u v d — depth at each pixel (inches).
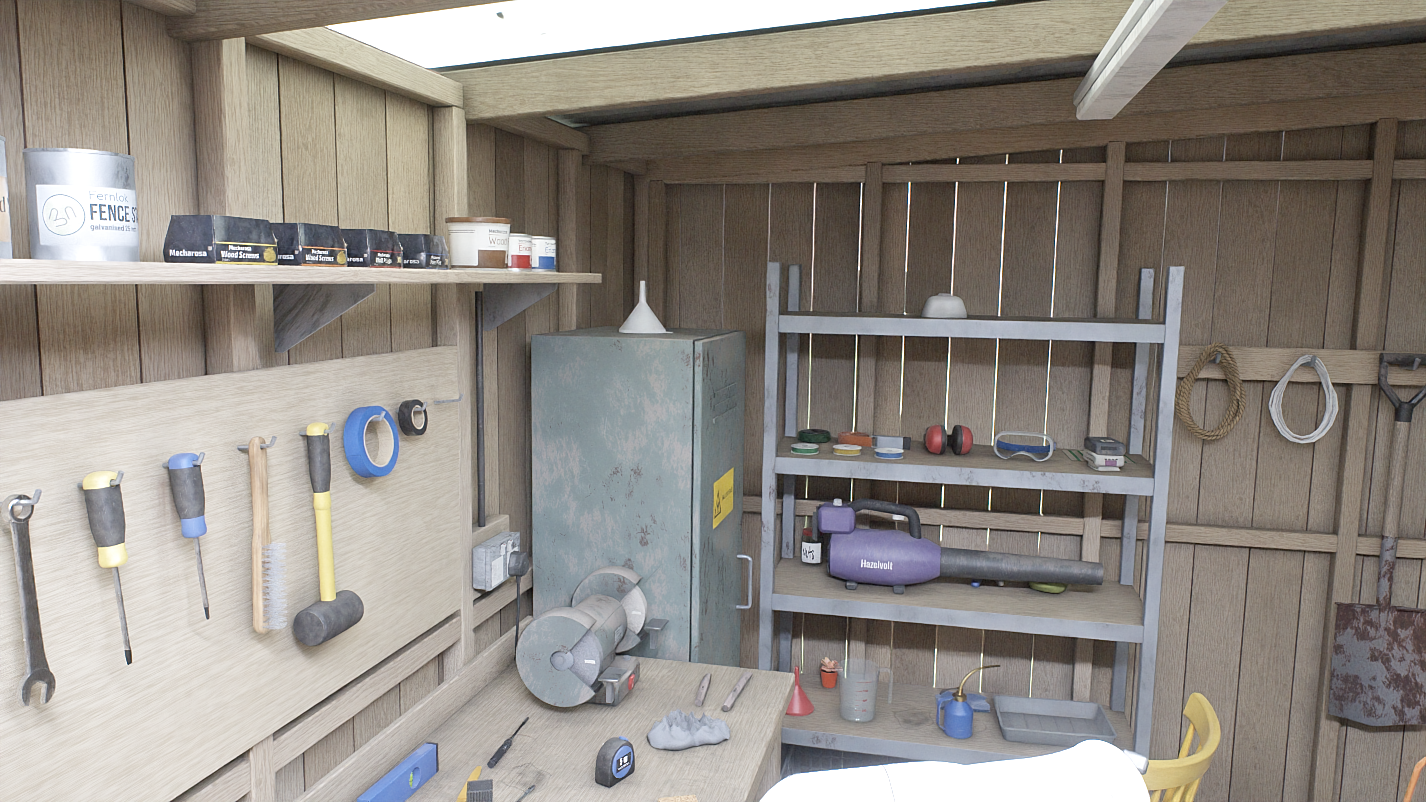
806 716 111.56
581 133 99.36
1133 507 111.31
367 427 63.64
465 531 78.41
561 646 74.47
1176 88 88.92
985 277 115.27
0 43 40.69
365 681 65.87
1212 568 113.27
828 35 68.64
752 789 67.29
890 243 117.27
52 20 42.99
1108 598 107.39
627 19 66.38
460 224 68.00
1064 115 91.30
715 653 95.96
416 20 63.65
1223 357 105.85
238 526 52.33
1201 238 109.58
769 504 106.12
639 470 87.92
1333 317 107.51
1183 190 109.43
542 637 74.75
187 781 49.53
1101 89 63.77
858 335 119.37
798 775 20.56
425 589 71.74
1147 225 110.67
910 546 107.22
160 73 48.93
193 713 49.73
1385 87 85.22
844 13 68.61
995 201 114.05
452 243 68.74
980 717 112.01
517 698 79.64
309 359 61.30
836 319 102.22
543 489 90.25
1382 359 102.70
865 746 106.79
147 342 48.86
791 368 118.35
